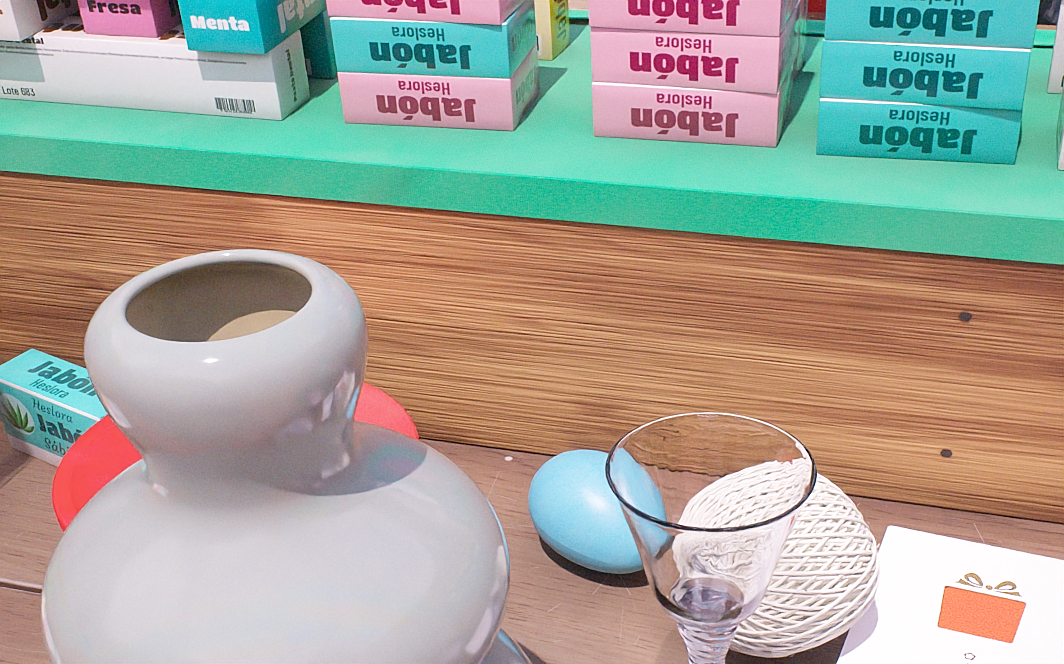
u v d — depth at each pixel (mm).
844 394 727
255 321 482
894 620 674
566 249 724
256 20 740
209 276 472
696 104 717
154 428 416
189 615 437
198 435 414
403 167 722
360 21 737
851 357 713
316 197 747
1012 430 711
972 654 653
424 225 740
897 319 693
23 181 800
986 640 660
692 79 711
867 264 681
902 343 700
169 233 792
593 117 737
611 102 729
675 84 715
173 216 784
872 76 682
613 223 706
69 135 776
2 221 822
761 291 706
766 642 622
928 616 676
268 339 413
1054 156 697
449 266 751
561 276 734
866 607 639
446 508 482
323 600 440
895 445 736
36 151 783
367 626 441
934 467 737
